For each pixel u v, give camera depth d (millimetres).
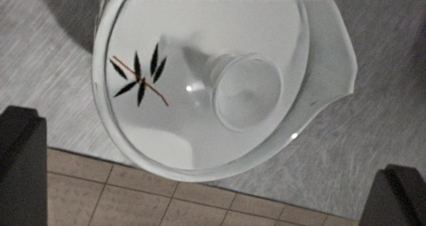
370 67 303
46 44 215
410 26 303
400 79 318
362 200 351
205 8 172
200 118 188
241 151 208
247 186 299
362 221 107
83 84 230
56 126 232
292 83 205
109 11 164
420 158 360
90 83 231
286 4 188
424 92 333
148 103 178
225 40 178
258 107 177
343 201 343
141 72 173
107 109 178
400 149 346
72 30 218
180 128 187
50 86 223
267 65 168
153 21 167
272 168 302
